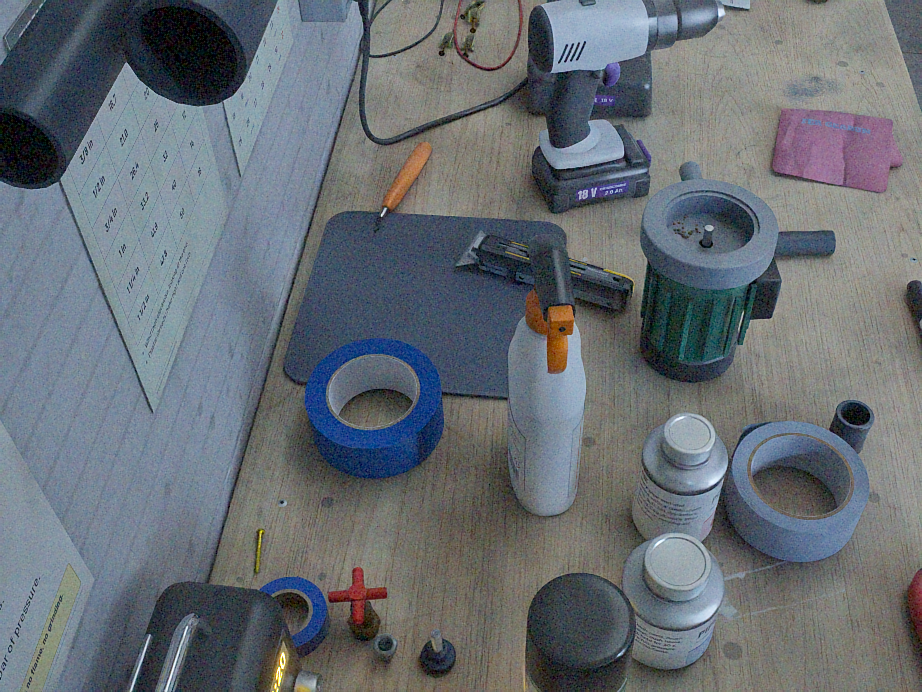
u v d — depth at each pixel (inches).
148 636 25.42
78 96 9.75
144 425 28.17
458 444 36.87
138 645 28.41
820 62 51.80
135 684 24.65
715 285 33.77
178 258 29.78
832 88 50.31
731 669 31.01
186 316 30.68
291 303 41.72
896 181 45.59
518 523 34.65
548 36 38.86
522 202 45.35
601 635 23.46
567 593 24.19
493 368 38.91
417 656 31.63
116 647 26.93
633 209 44.83
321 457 36.67
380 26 55.13
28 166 9.97
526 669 25.42
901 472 35.47
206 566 33.91
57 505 23.32
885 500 34.75
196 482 32.57
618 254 43.01
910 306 40.59
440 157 47.59
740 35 53.59
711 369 37.74
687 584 28.58
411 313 40.90
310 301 41.51
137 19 9.95
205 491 33.47
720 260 33.45
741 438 35.25
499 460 36.36
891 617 31.93
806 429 34.63
